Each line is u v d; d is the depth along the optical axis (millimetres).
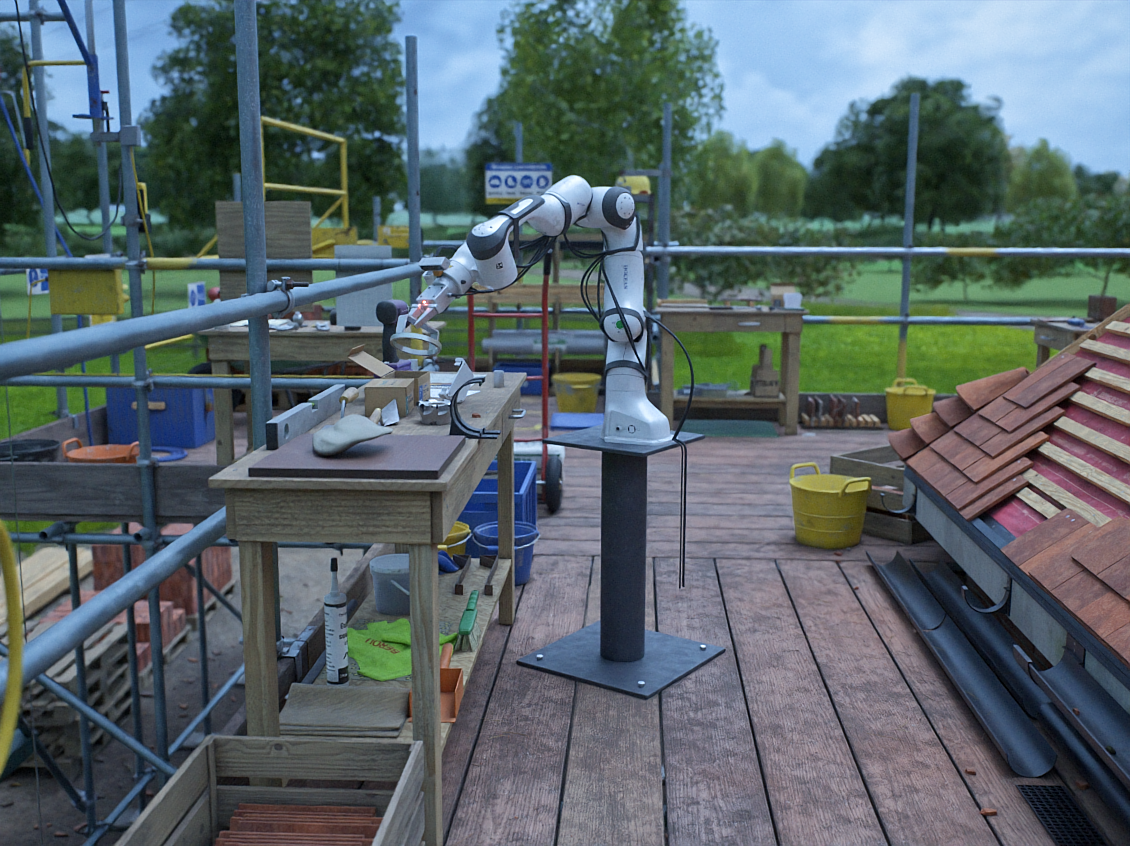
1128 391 3579
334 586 2683
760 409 7633
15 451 5497
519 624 3802
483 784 2725
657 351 9148
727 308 7079
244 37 2737
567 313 9081
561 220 3087
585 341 8709
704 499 5512
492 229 2931
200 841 2218
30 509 5202
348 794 2273
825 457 6499
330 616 2679
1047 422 3790
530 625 3793
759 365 7434
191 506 5157
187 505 5158
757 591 4149
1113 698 2534
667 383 7161
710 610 3944
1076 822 2553
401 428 2754
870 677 3369
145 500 5113
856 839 2487
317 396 2853
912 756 2874
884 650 3583
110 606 1901
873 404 7586
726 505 5399
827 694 3252
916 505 4360
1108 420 3578
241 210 4982
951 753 2890
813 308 48203
